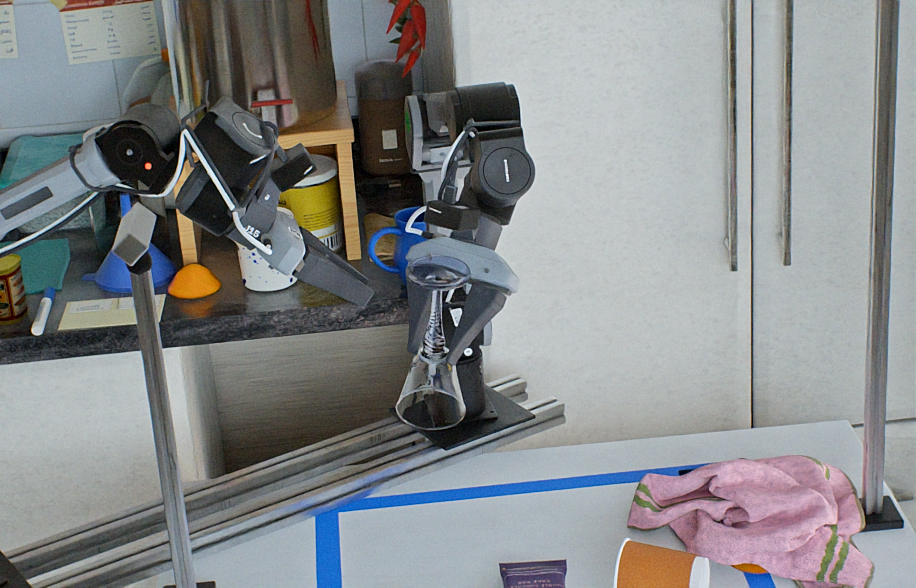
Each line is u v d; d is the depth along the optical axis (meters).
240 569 2.127
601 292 2.554
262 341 3.166
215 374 3.181
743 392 2.646
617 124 2.458
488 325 2.306
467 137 1.917
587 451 2.336
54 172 1.794
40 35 2.905
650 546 1.982
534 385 2.599
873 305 2.025
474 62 2.401
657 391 2.626
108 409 2.515
